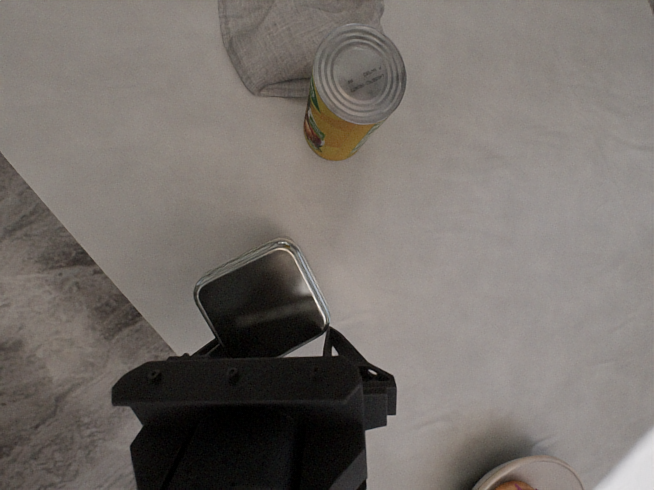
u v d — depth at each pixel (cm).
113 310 24.2
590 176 34.0
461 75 29.5
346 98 17.1
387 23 27.5
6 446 23.1
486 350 32.5
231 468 8.1
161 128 24.0
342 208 27.8
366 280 28.8
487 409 33.1
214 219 25.4
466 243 31.0
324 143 22.8
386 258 29.1
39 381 23.4
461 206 30.5
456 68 29.4
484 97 30.3
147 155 23.9
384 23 27.4
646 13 34.4
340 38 16.7
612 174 34.8
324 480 8.7
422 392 31.1
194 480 7.9
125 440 25.1
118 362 24.6
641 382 38.4
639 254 36.7
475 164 30.6
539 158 32.3
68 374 23.8
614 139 34.5
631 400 38.2
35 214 22.6
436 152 29.5
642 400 38.7
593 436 37.1
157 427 11.1
